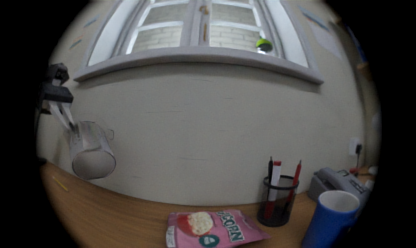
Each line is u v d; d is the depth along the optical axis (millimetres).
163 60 295
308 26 349
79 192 203
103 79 305
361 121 350
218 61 308
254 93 321
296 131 323
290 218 200
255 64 303
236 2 515
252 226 176
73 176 272
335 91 340
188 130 312
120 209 215
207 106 315
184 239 132
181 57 288
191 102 314
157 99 311
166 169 307
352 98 349
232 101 318
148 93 310
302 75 302
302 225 161
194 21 467
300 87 329
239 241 136
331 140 330
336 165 330
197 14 469
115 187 298
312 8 368
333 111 335
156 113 310
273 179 223
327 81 338
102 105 303
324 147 328
